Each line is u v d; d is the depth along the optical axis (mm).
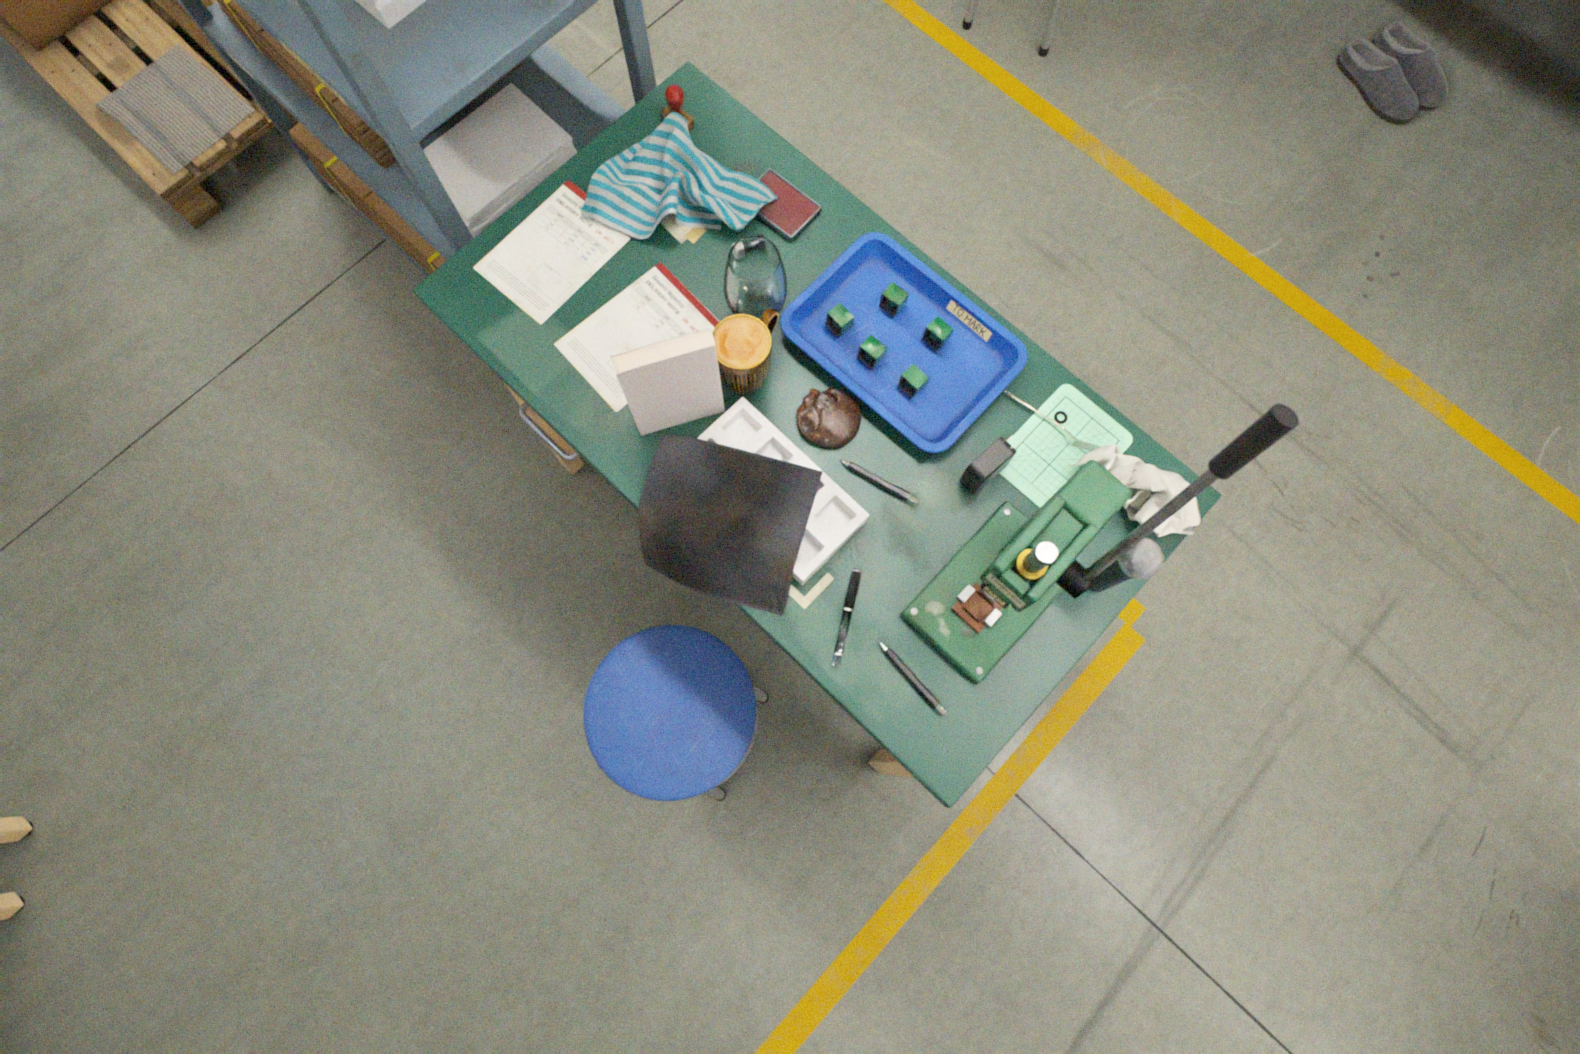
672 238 1234
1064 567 834
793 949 1689
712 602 1870
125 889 1716
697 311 1201
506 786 1769
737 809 1757
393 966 1680
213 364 2017
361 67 1024
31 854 1733
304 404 1991
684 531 1110
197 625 1855
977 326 1178
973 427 1158
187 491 1935
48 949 1687
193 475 1945
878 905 1710
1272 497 1935
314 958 1683
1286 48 2260
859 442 1152
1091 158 2170
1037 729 1800
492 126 1524
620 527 1914
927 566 1108
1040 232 2114
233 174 2154
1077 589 848
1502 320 2052
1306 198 2140
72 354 2023
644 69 1398
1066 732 1798
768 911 1707
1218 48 2260
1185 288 2074
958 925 1701
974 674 1052
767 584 1090
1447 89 2171
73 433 1971
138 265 2086
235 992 1667
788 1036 1648
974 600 1068
